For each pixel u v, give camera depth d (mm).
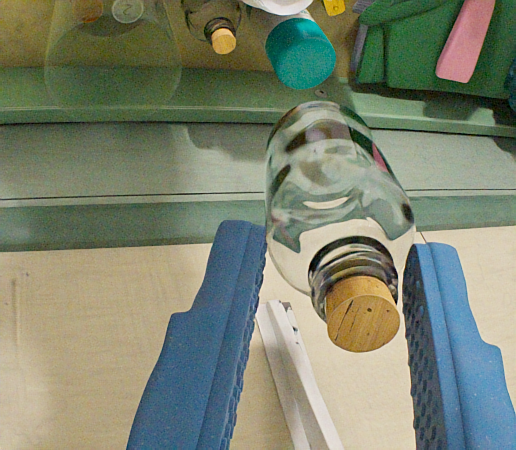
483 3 381
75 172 361
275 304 315
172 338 93
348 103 467
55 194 343
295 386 281
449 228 410
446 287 108
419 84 482
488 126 515
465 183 460
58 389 256
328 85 480
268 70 474
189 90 425
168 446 73
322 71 358
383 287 106
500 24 448
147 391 82
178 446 73
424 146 484
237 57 455
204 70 450
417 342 106
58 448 234
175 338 93
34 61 403
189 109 412
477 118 514
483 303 365
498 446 73
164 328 297
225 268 110
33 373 258
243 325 97
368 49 445
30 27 378
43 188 344
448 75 438
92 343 279
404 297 127
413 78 475
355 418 284
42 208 326
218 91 433
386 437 279
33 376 256
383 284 108
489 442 74
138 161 382
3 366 255
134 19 391
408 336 115
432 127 496
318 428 254
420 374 99
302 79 359
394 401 296
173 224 341
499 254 406
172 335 93
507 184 478
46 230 314
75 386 259
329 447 243
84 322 286
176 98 414
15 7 361
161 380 84
